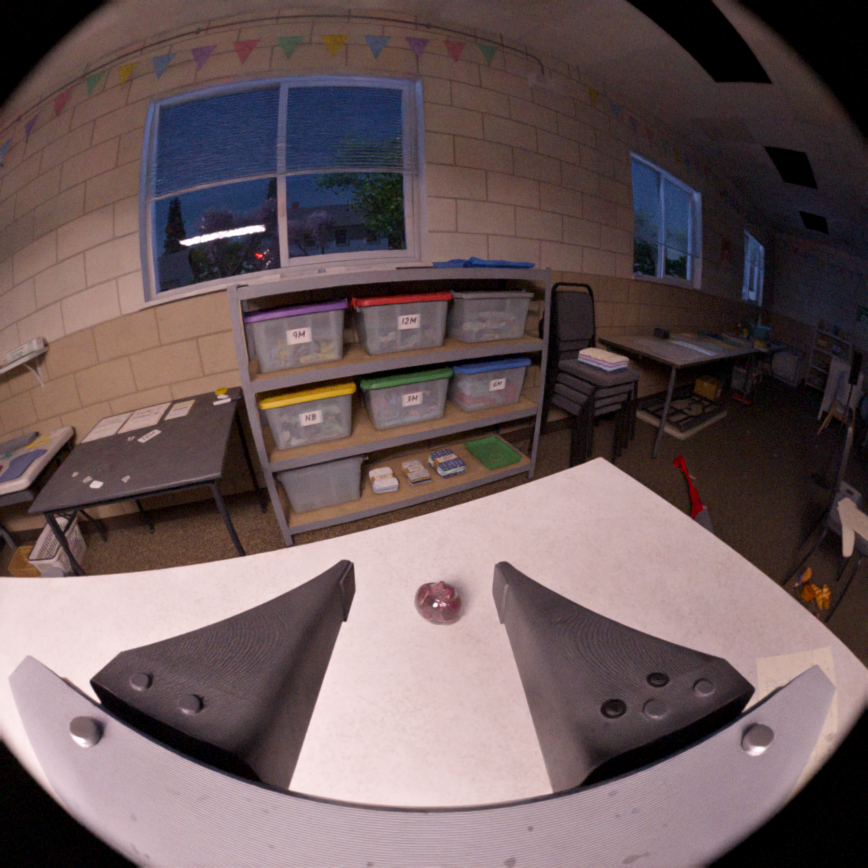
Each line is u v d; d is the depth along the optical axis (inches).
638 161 85.43
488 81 55.30
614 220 84.23
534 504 25.60
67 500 27.47
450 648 15.26
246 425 68.54
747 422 104.76
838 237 74.09
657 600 15.94
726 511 62.41
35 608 11.12
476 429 92.64
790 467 72.38
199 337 58.03
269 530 67.87
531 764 9.05
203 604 16.68
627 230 87.56
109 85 22.42
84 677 8.94
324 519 64.65
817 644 7.43
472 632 16.08
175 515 68.11
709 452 87.40
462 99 56.09
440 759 9.77
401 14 39.89
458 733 10.94
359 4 34.43
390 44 44.25
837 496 32.78
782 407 118.09
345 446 61.09
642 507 23.89
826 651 6.39
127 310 49.12
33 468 33.09
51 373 43.97
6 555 39.72
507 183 68.91
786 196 79.26
